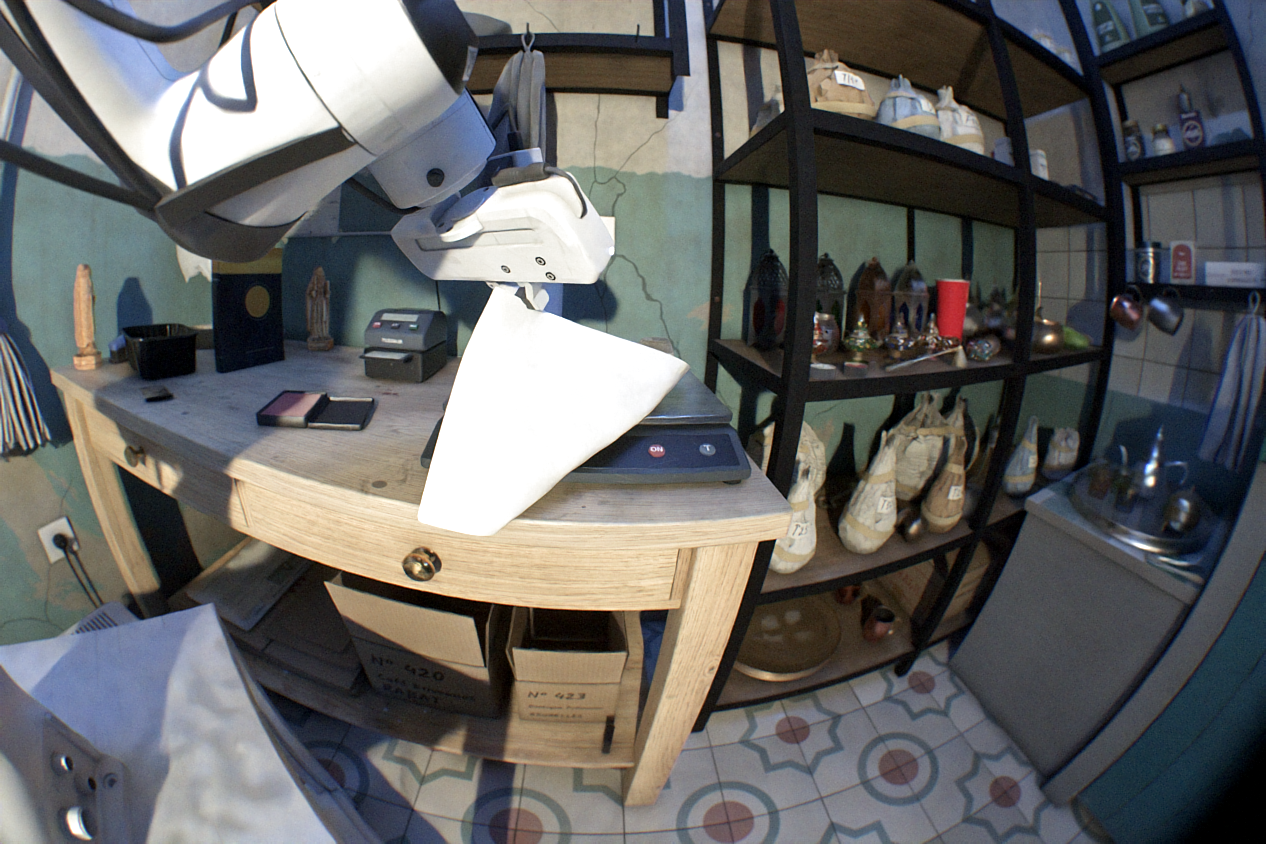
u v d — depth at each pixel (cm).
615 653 42.3
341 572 47.6
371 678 43.8
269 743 12.1
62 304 37.9
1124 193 42.3
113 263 52.0
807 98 46.7
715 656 31.6
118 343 45.1
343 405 49.6
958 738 25.1
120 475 47.7
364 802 26.7
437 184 23.6
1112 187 44.2
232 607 48.2
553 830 28.3
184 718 9.8
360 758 36.9
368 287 89.9
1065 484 43.2
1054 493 42.5
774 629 70.3
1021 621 33.5
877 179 67.3
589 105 87.2
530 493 29.6
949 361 56.0
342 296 90.2
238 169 11.4
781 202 87.1
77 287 36.3
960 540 49.1
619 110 87.1
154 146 9.4
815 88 52.1
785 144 57.0
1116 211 40.0
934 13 51.7
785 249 87.5
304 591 61.4
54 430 32.3
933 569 61.1
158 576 48.9
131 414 30.3
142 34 5.4
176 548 58.3
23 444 22.0
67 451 34.5
